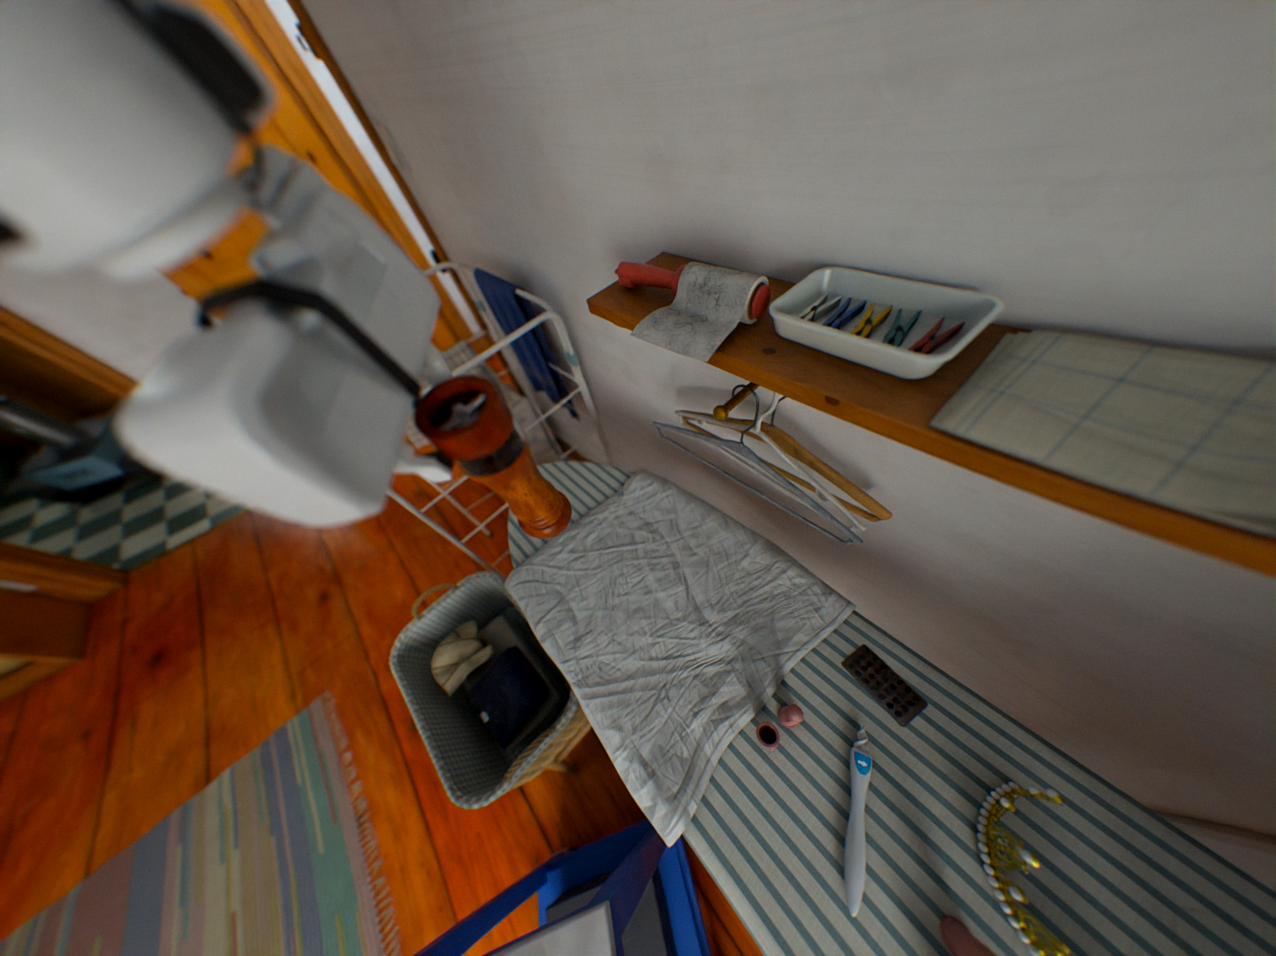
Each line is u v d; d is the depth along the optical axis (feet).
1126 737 1.861
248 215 5.094
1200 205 0.845
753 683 1.601
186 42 0.501
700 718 1.561
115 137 0.406
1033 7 0.840
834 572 2.714
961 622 2.103
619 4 1.385
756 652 1.673
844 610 1.702
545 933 1.249
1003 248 1.049
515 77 1.942
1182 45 0.774
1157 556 1.274
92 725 5.249
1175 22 0.768
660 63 1.391
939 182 1.057
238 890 3.890
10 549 5.934
